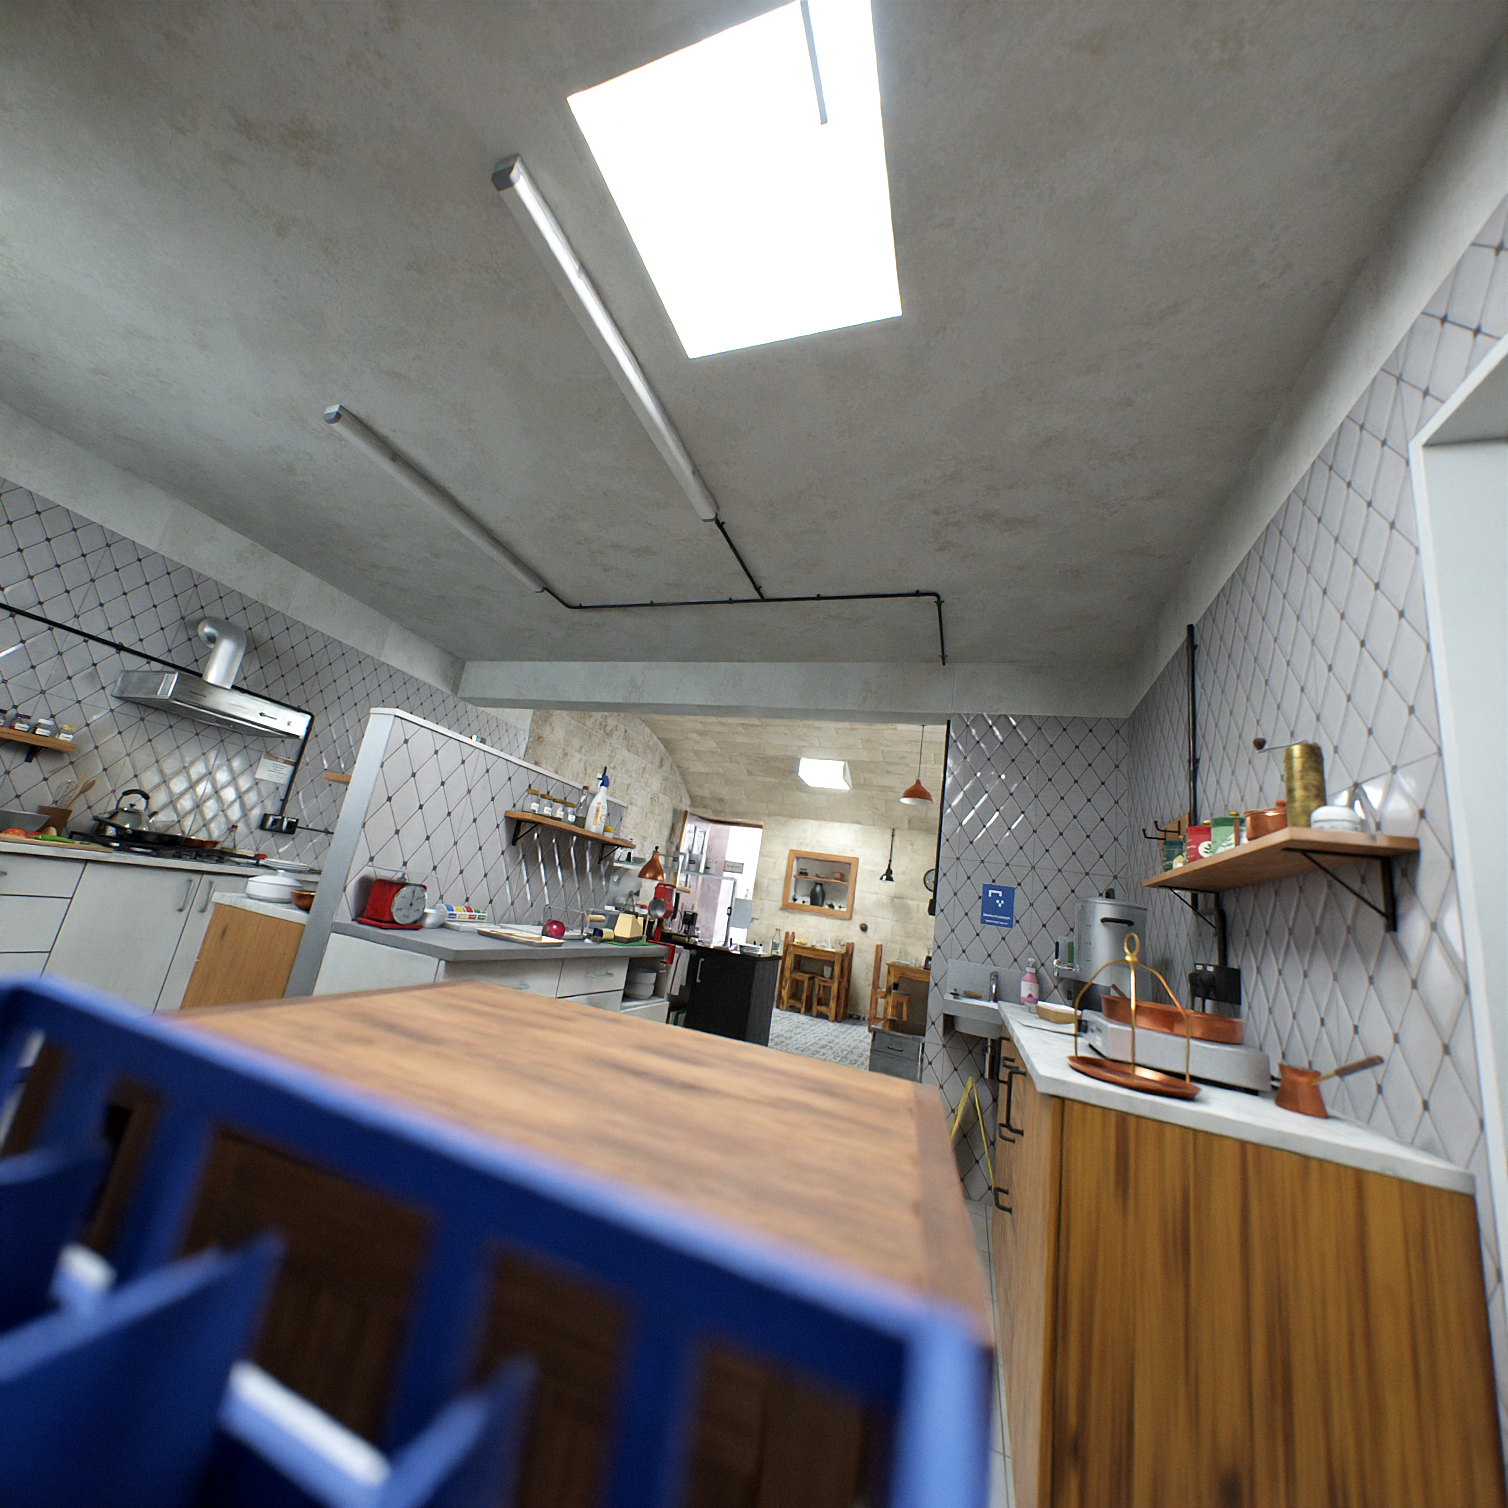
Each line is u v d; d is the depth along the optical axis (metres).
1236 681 1.753
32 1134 0.583
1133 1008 1.058
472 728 4.855
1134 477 1.925
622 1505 0.139
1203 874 1.533
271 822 3.474
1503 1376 0.782
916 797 5.459
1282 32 0.987
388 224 1.524
